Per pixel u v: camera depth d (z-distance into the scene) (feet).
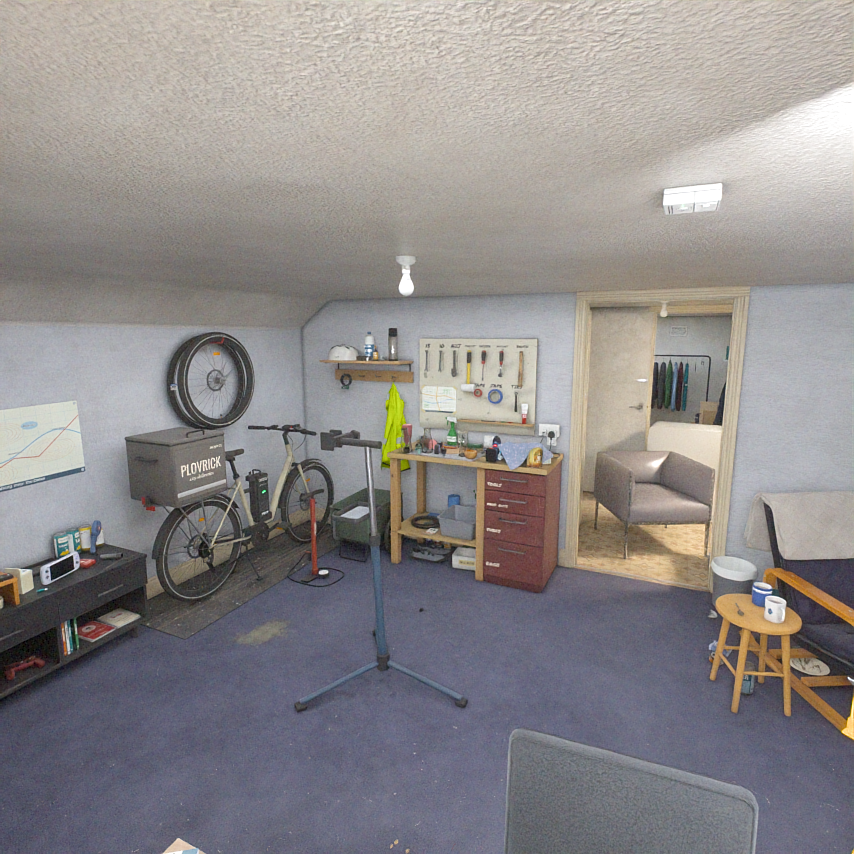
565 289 11.657
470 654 9.653
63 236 5.436
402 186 3.601
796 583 8.587
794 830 6.224
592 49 1.874
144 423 11.319
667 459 15.246
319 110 2.384
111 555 9.789
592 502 18.443
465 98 2.262
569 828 3.308
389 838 6.122
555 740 3.352
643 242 5.761
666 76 2.069
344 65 1.986
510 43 1.836
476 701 8.413
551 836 3.338
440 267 7.896
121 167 3.197
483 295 13.242
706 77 2.077
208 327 12.666
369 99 2.273
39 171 3.277
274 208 4.228
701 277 9.228
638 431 18.571
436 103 2.311
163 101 2.294
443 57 1.929
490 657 9.563
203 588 11.566
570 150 2.897
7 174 3.338
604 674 9.086
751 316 10.886
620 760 3.197
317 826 6.270
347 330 15.094
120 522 10.980
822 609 8.740
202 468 10.521
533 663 9.389
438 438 14.356
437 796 6.680
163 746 7.488
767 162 3.096
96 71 2.033
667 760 7.248
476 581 12.516
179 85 2.147
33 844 6.046
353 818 6.375
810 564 9.071
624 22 1.712
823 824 6.301
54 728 7.829
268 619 10.836
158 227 4.978
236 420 13.002
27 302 8.767
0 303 8.461
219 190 3.704
